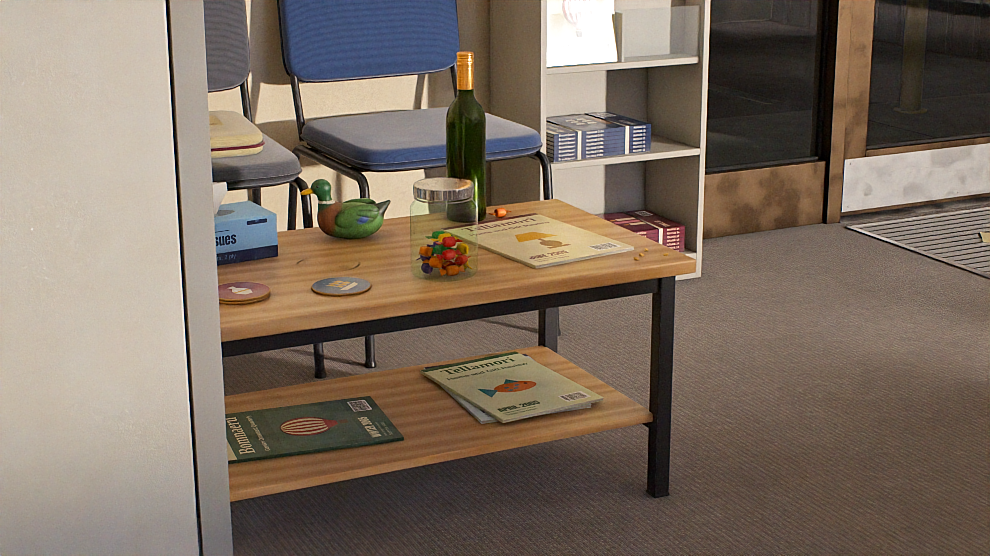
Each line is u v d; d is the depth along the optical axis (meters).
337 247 2.717
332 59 3.700
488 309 2.519
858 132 4.609
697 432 3.056
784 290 3.981
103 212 0.801
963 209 4.810
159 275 0.823
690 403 3.209
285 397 2.812
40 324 0.801
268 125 3.791
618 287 2.619
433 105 3.970
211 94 3.708
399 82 3.913
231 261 2.619
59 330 0.807
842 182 4.630
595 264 2.606
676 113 4.080
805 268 4.177
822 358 3.474
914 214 4.750
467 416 2.719
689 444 2.997
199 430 0.857
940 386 3.297
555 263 2.603
